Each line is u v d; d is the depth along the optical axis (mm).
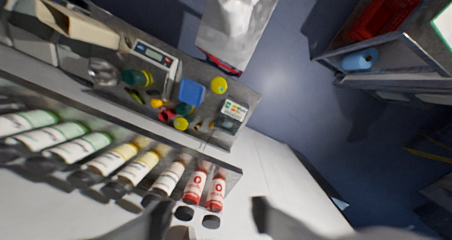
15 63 670
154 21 1298
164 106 782
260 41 1338
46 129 295
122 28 617
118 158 327
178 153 397
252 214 79
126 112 764
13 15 690
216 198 354
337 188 2365
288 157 1442
